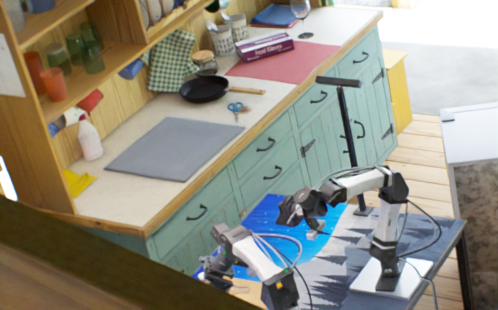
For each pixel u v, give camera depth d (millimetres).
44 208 4819
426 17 7868
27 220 732
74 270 702
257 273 3676
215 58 5776
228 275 3839
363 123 6027
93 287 696
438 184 6143
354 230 4596
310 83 5463
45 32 4447
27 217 734
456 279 5456
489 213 4883
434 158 6364
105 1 4937
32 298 735
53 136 4691
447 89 6987
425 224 4557
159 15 5054
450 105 6821
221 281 3828
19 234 721
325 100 5666
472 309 4752
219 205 5047
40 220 733
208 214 4993
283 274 3618
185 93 5493
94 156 5098
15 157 4711
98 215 4718
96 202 4805
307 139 5581
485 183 4799
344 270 4387
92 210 4757
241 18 5804
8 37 4309
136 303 686
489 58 7238
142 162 5009
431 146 6472
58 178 4658
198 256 4974
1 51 4372
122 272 704
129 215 4682
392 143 6338
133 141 5192
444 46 7467
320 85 5604
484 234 4944
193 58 5575
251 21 6022
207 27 5747
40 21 4511
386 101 6206
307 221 4013
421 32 7687
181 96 5487
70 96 4671
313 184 5694
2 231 722
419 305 5332
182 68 5465
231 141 5057
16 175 4778
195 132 5161
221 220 5078
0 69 4435
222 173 5029
